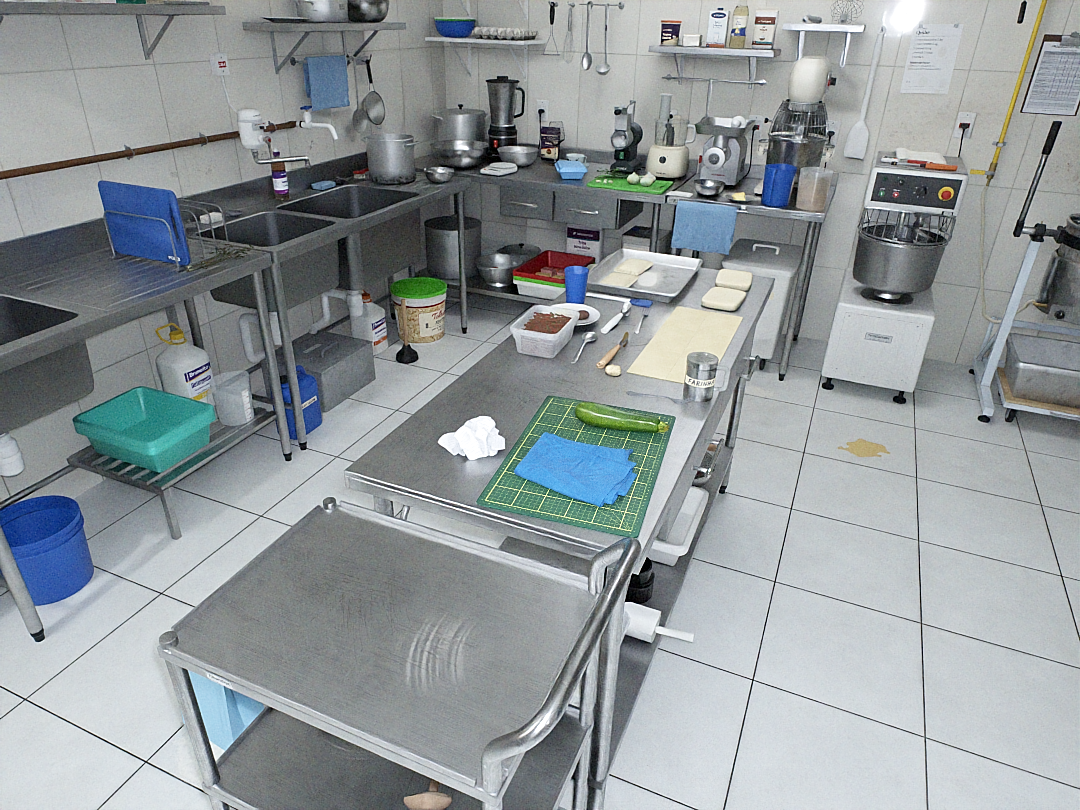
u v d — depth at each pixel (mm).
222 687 1731
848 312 3476
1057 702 2034
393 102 4070
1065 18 3218
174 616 2249
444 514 1348
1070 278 3106
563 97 4258
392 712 976
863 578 2467
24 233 2403
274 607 1141
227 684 1025
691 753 1870
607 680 1413
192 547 2535
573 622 1126
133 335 2861
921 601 2375
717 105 3942
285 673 1029
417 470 1414
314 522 1330
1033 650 2201
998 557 2578
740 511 2785
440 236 4298
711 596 2376
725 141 3609
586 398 1691
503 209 3969
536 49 4201
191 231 2869
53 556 2219
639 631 1939
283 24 2942
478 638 1093
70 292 2255
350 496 2817
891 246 3286
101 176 2604
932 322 3346
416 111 4291
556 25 4098
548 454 1426
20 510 2339
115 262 2527
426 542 1287
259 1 3079
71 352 2081
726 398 1979
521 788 1224
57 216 2491
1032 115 3413
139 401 2771
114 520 2657
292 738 1299
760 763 1850
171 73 2773
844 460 3120
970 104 3490
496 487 1364
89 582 2372
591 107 4218
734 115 3930
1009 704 2025
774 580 2449
